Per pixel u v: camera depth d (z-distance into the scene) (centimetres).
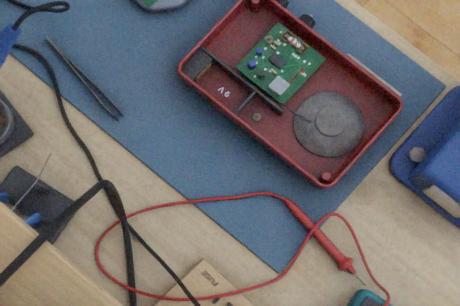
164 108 77.1
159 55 78.0
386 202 75.8
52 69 77.7
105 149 76.6
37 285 50.8
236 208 75.4
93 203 75.7
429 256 74.9
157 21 78.6
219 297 72.5
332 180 75.0
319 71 77.4
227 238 75.1
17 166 75.3
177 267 74.6
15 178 75.0
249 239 74.8
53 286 50.8
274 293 74.3
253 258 74.8
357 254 74.9
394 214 75.6
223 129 76.7
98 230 75.2
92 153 76.5
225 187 75.7
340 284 74.4
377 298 71.3
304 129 75.4
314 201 75.5
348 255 74.9
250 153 76.3
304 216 74.3
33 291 50.7
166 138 76.5
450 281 74.5
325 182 75.3
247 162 76.1
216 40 77.8
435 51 167.6
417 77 77.7
